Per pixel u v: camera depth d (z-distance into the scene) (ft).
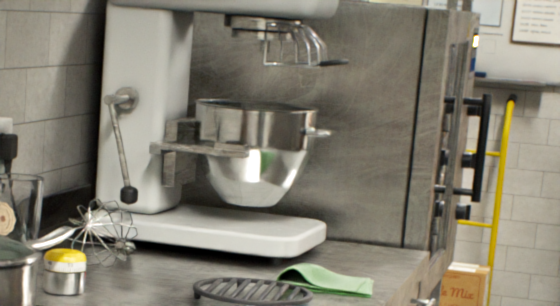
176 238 8.255
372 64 8.965
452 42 9.267
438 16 8.804
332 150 9.135
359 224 9.172
